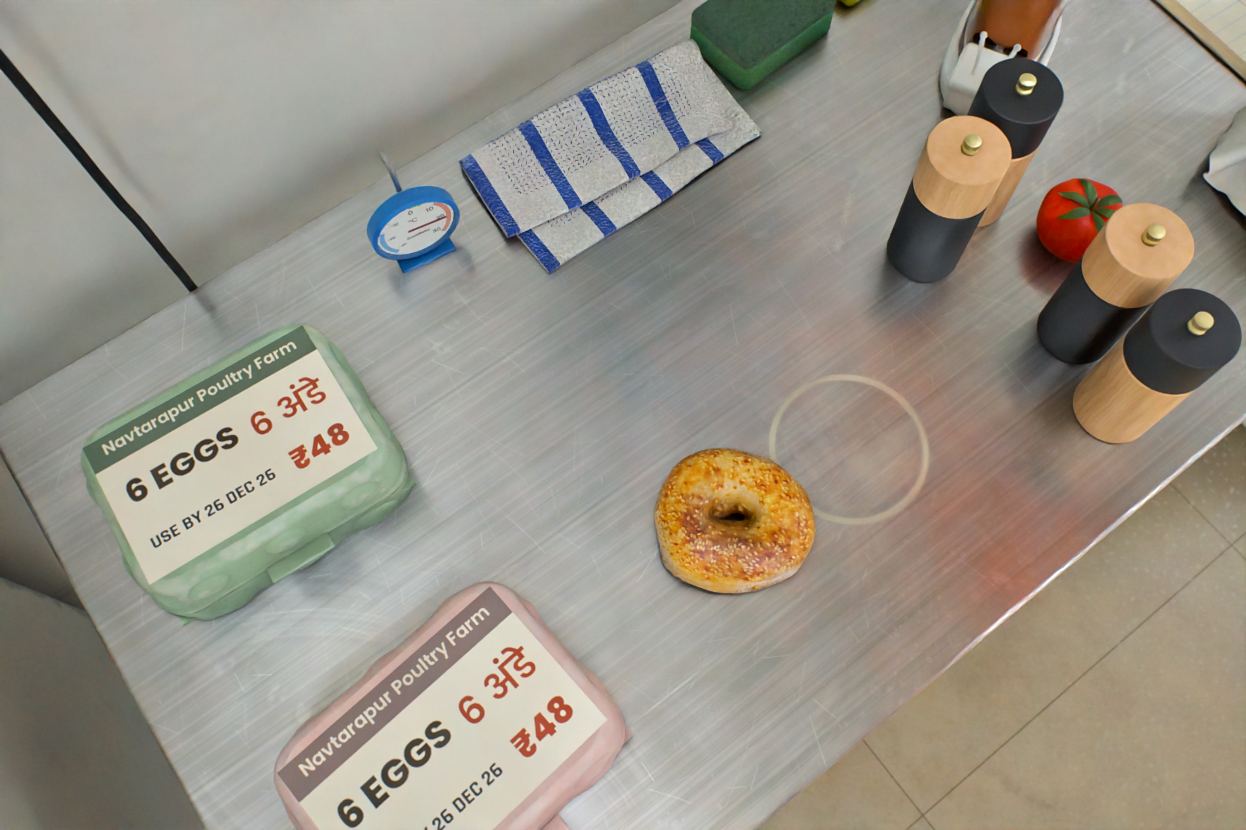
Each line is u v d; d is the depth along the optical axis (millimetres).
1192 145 773
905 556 655
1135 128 779
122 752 833
